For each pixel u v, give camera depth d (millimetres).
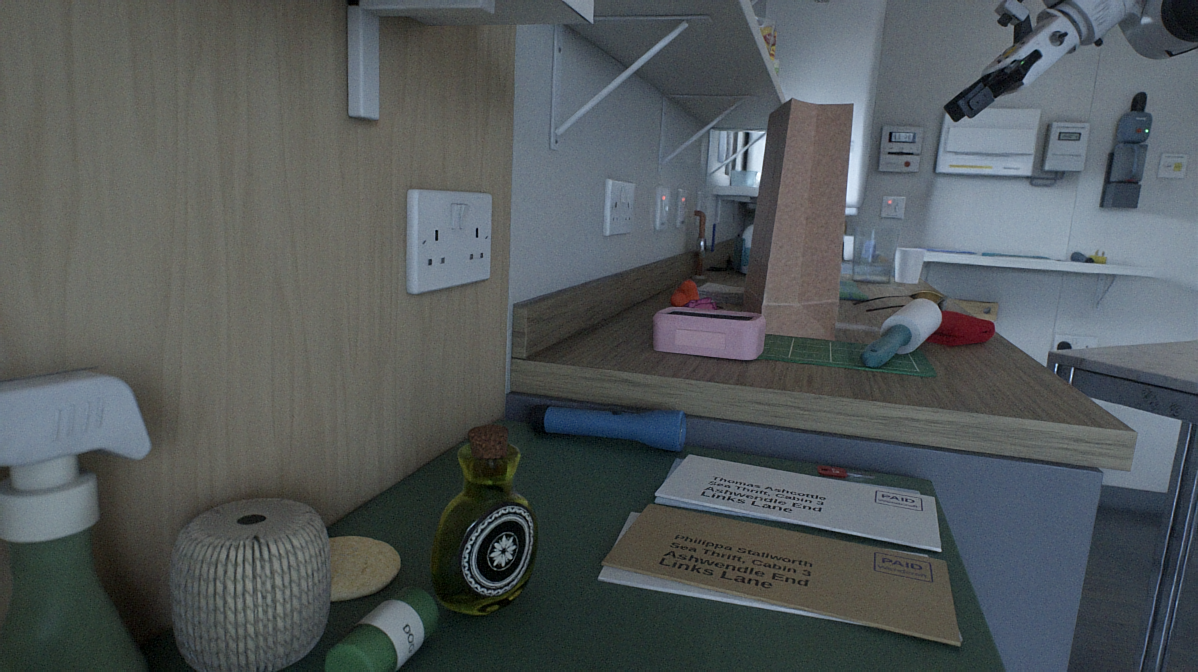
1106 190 2762
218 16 405
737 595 471
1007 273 2916
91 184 345
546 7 529
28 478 287
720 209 2315
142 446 325
